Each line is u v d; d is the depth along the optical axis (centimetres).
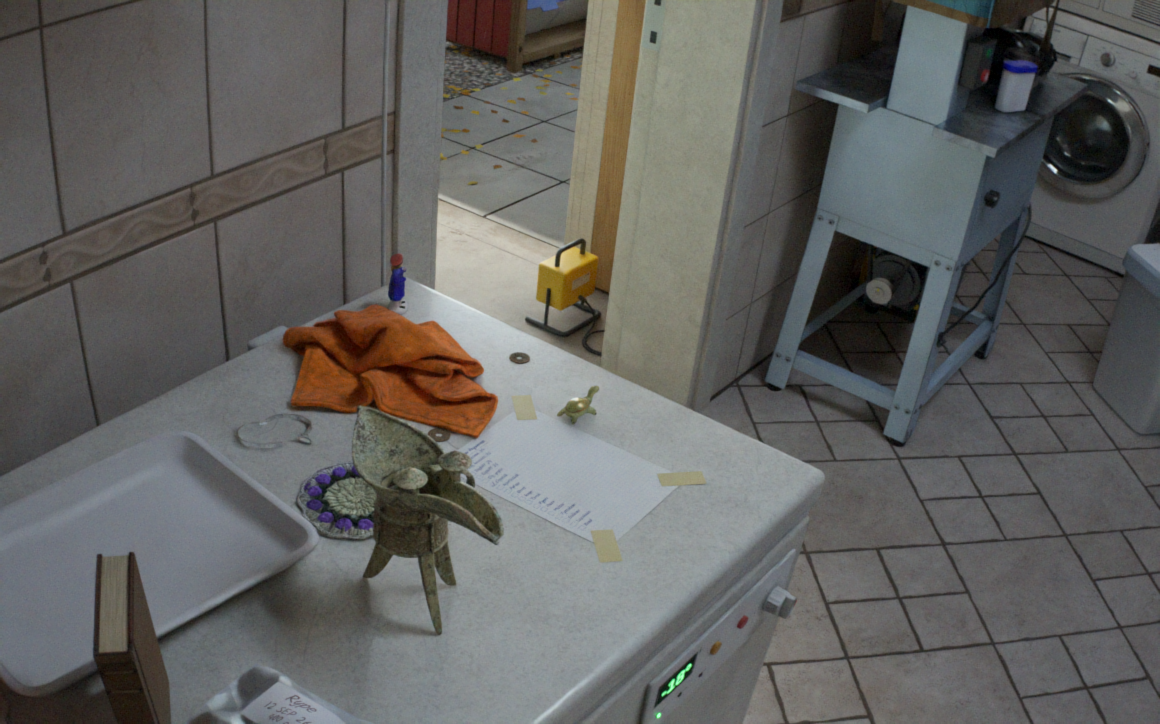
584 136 304.3
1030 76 237.8
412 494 92.9
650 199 255.3
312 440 126.1
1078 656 218.7
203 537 111.3
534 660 102.3
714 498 123.4
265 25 129.5
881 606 229.3
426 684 98.8
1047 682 212.5
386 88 142.6
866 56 264.0
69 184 117.8
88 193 120.5
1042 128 263.1
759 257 271.9
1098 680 213.0
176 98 124.3
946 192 241.7
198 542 110.6
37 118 110.5
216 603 100.0
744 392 290.0
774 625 143.6
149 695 81.6
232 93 130.6
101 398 135.2
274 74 134.4
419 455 100.3
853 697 208.1
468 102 438.3
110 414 137.5
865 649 218.9
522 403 134.9
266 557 109.9
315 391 132.8
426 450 100.3
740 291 271.8
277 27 131.1
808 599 230.0
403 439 100.4
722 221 247.9
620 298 276.0
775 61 234.6
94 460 119.5
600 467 126.2
